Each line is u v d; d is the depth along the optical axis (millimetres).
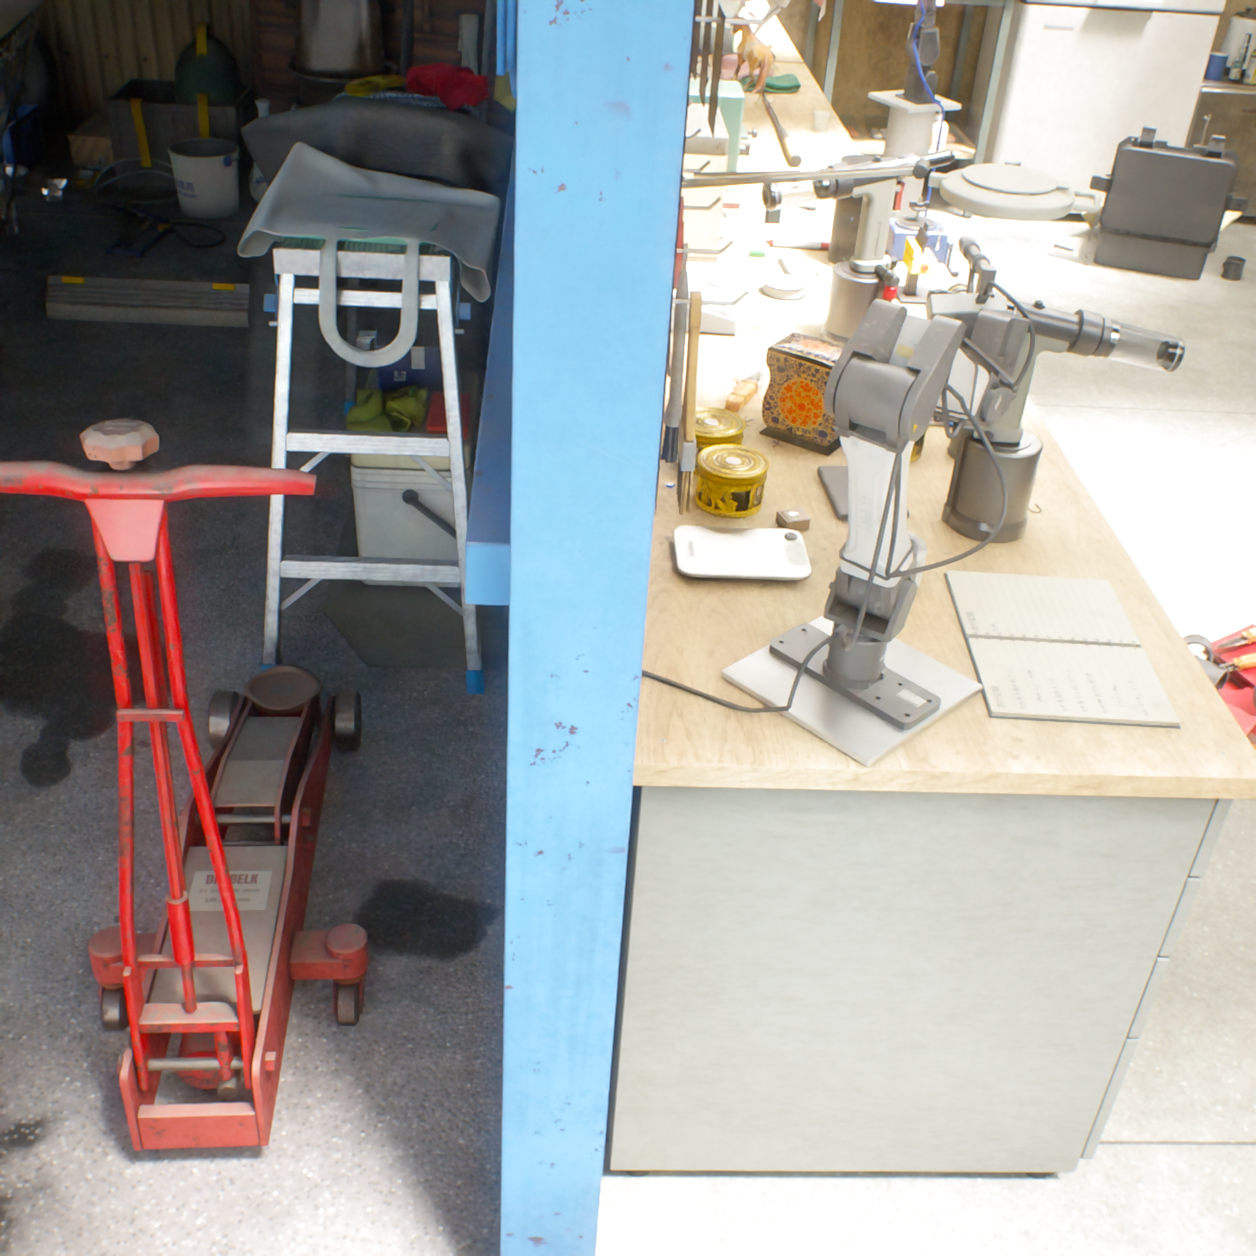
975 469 1846
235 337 4152
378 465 2897
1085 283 4999
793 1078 1774
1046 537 1906
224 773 2206
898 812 1531
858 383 1320
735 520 1893
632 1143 1835
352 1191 1851
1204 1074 2095
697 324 1283
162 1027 1749
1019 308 1601
